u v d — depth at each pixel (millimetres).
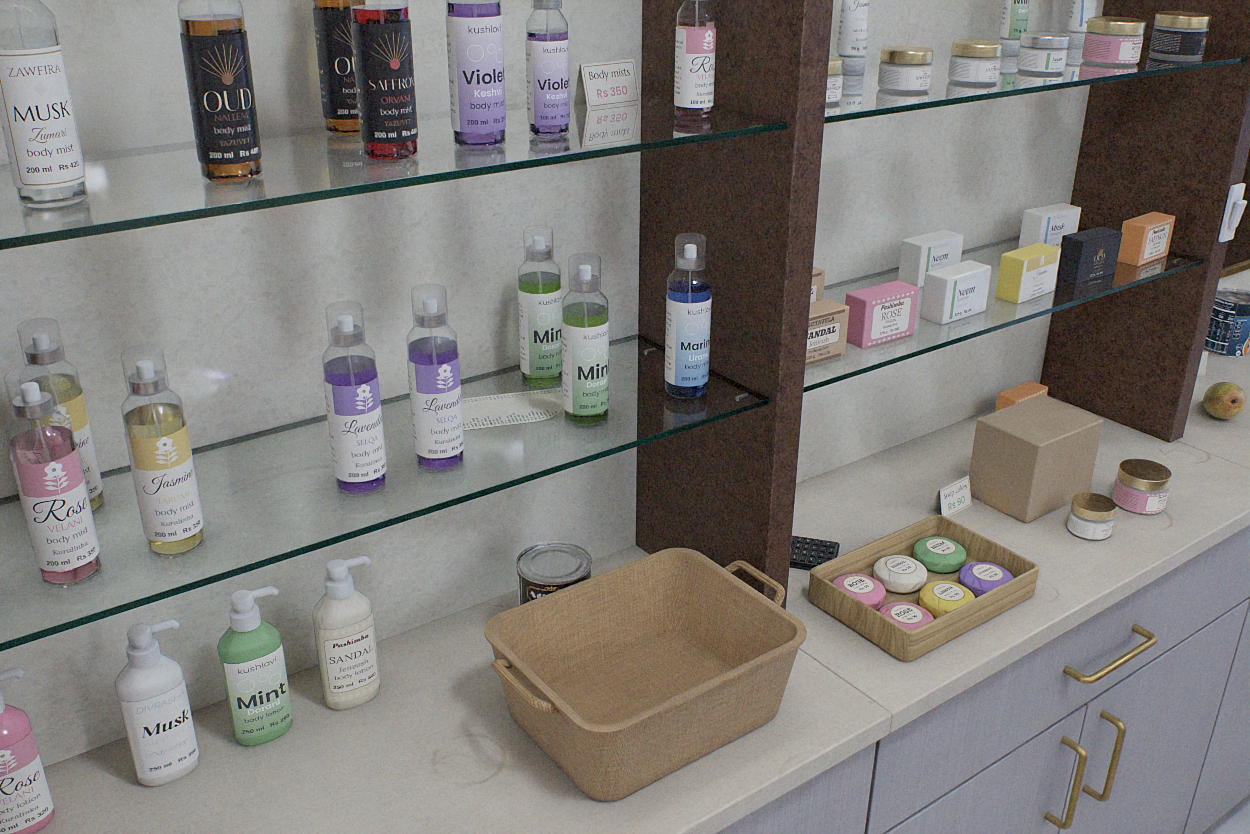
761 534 1343
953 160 1698
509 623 1239
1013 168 1791
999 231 1826
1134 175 1811
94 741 1197
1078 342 1968
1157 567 1548
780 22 1117
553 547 1356
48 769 1171
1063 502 1675
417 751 1202
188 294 1094
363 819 1114
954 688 1326
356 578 1323
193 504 958
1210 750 1988
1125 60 1514
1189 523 1640
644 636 1360
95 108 989
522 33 1207
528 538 1459
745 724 1214
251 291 1130
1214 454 1840
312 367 1197
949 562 1497
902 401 1829
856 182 1590
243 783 1157
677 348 1238
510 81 1218
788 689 1299
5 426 1036
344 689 1246
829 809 1281
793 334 1238
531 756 1196
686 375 1248
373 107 943
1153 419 1889
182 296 1091
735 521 1378
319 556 1283
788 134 1146
